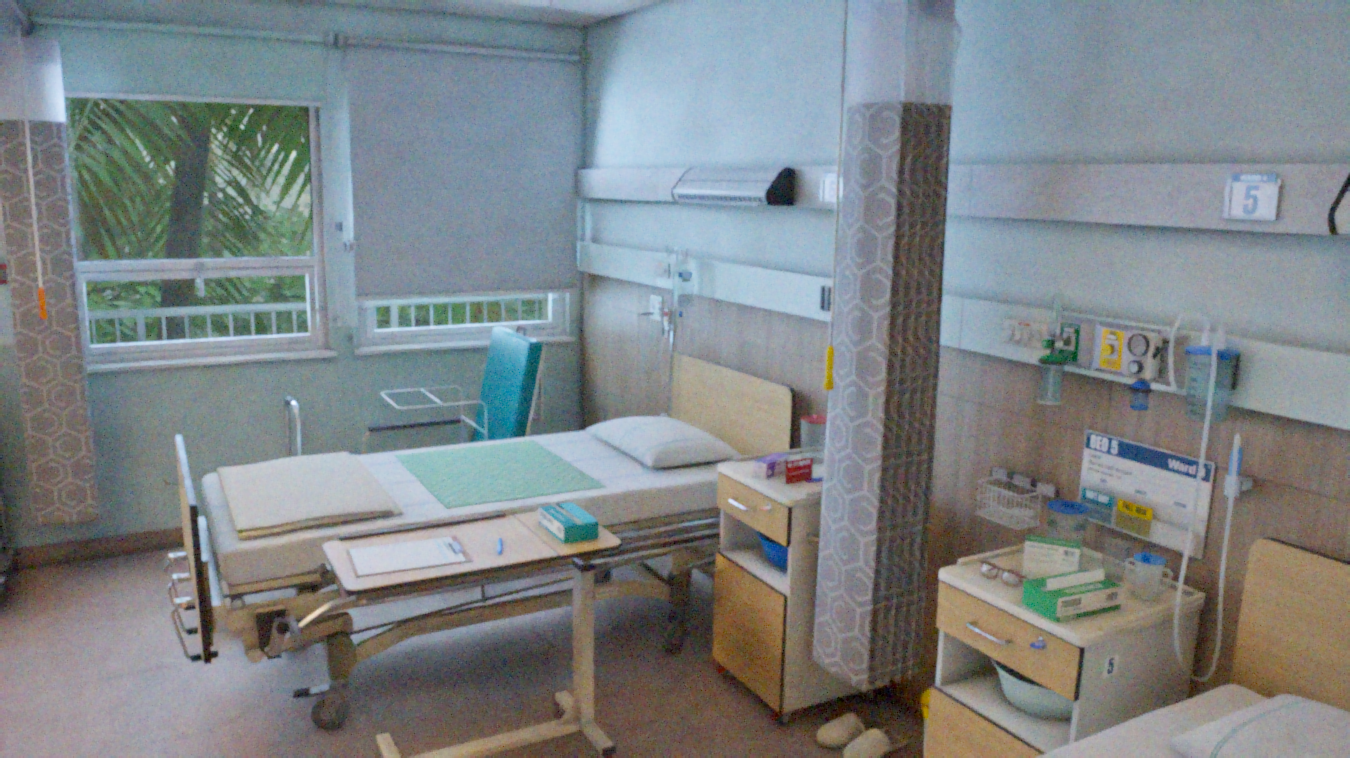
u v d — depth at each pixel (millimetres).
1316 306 2196
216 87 4616
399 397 5356
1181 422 2500
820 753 3236
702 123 4480
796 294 3857
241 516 3139
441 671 3736
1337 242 2144
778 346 4062
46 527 4625
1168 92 2474
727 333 4401
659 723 3405
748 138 4164
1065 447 2830
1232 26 2312
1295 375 2196
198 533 2875
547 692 3600
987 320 3003
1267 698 2244
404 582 2673
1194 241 2447
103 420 4669
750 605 3453
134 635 3953
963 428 3181
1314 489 2214
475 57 5192
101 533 4748
